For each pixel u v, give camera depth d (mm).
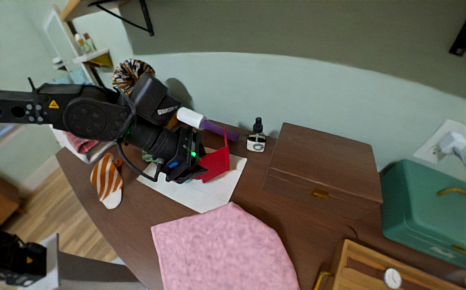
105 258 941
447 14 92
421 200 160
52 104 143
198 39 379
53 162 1700
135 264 245
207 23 334
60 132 915
